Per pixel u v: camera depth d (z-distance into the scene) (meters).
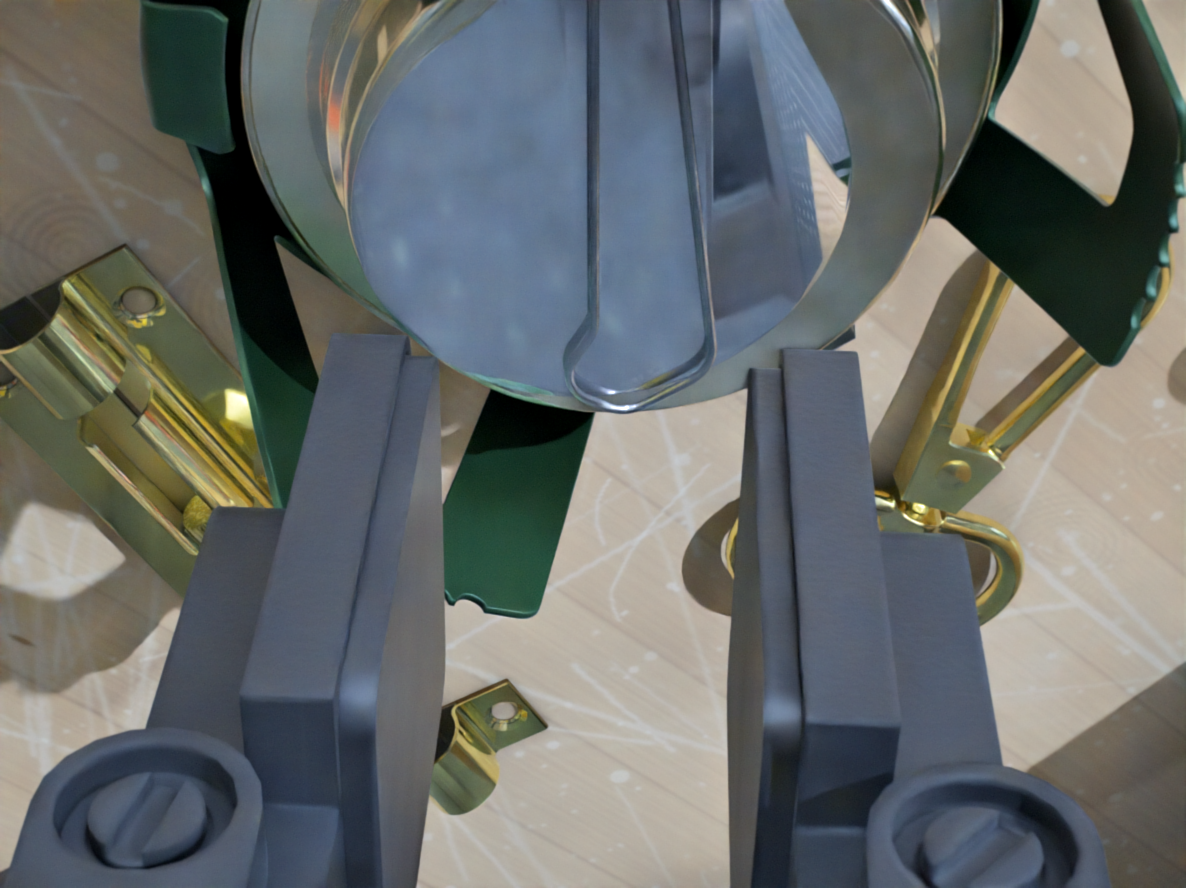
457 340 0.216
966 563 0.141
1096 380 0.304
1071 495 0.319
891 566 0.141
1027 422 0.301
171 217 0.271
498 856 0.364
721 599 0.327
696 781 0.356
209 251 0.275
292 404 0.230
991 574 0.329
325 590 0.125
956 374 0.293
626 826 0.362
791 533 0.132
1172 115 0.195
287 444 0.225
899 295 0.291
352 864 0.126
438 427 0.152
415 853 0.147
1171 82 0.195
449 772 0.332
